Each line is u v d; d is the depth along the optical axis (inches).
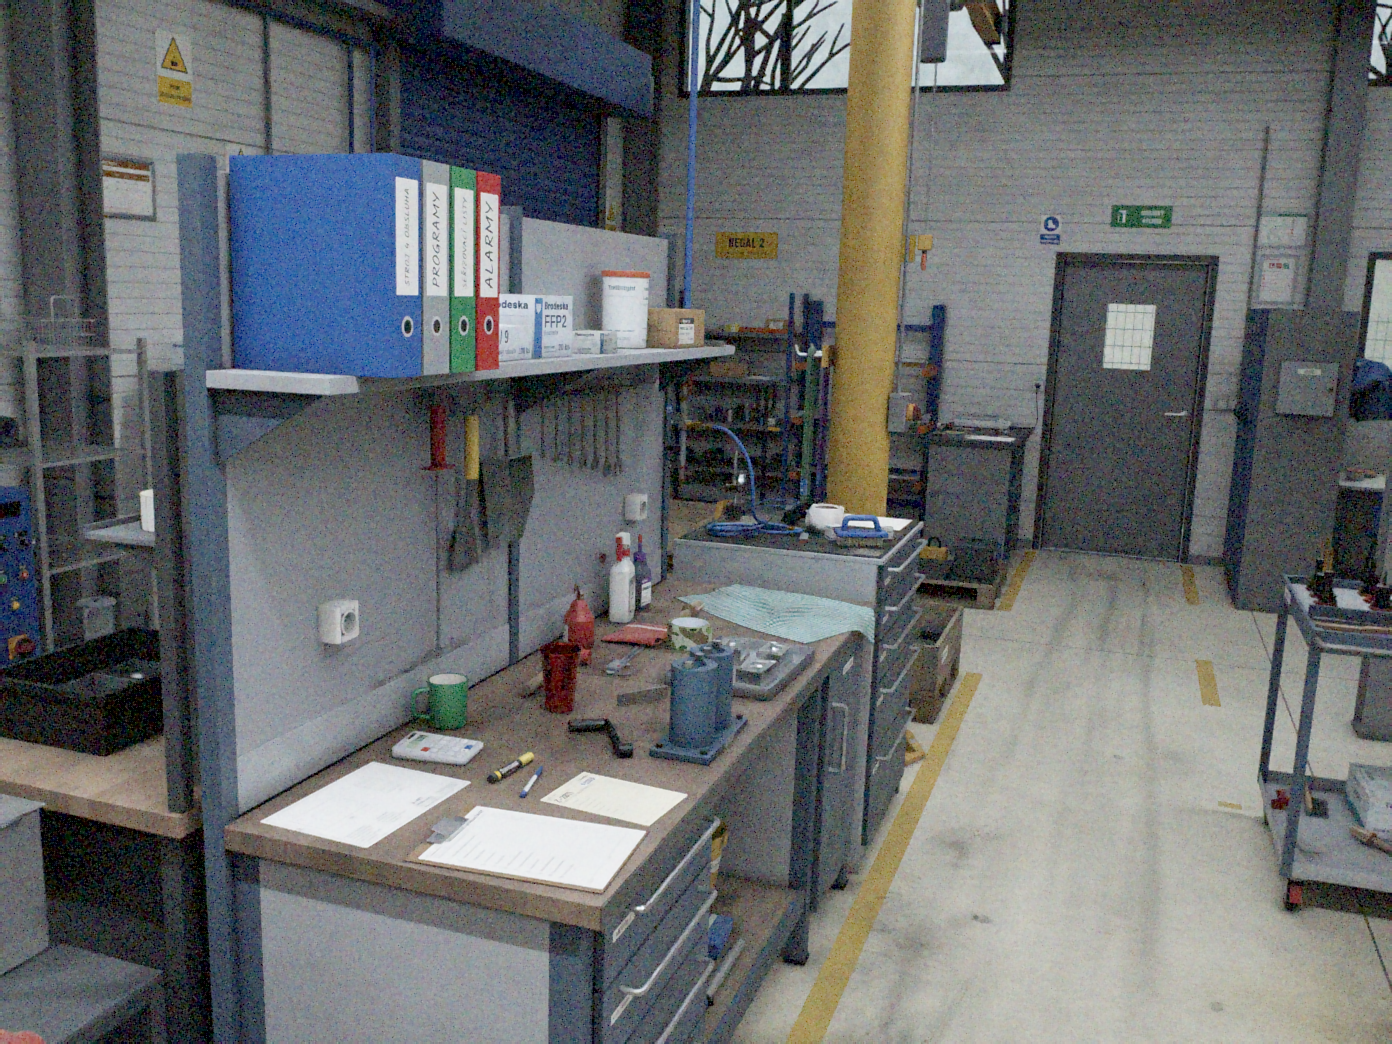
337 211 70.64
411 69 259.08
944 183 351.91
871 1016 120.52
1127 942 136.23
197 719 80.33
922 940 135.39
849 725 137.52
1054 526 358.99
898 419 181.64
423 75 263.52
